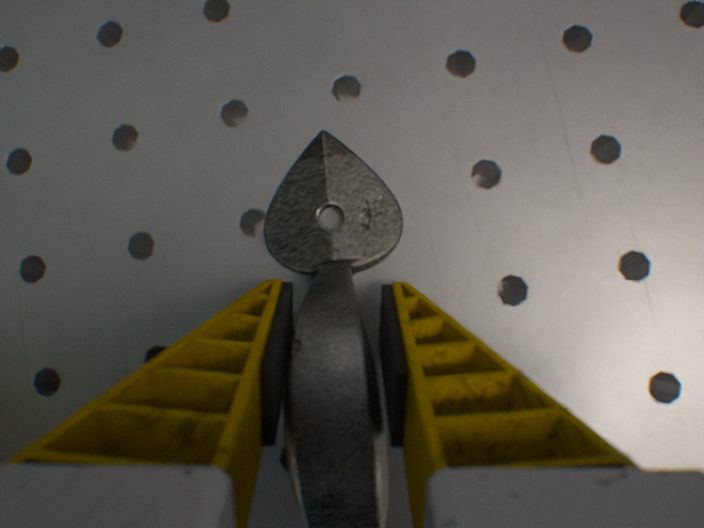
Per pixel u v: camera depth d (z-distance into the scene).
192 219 0.122
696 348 0.112
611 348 0.113
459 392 0.076
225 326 0.092
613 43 0.119
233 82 0.124
